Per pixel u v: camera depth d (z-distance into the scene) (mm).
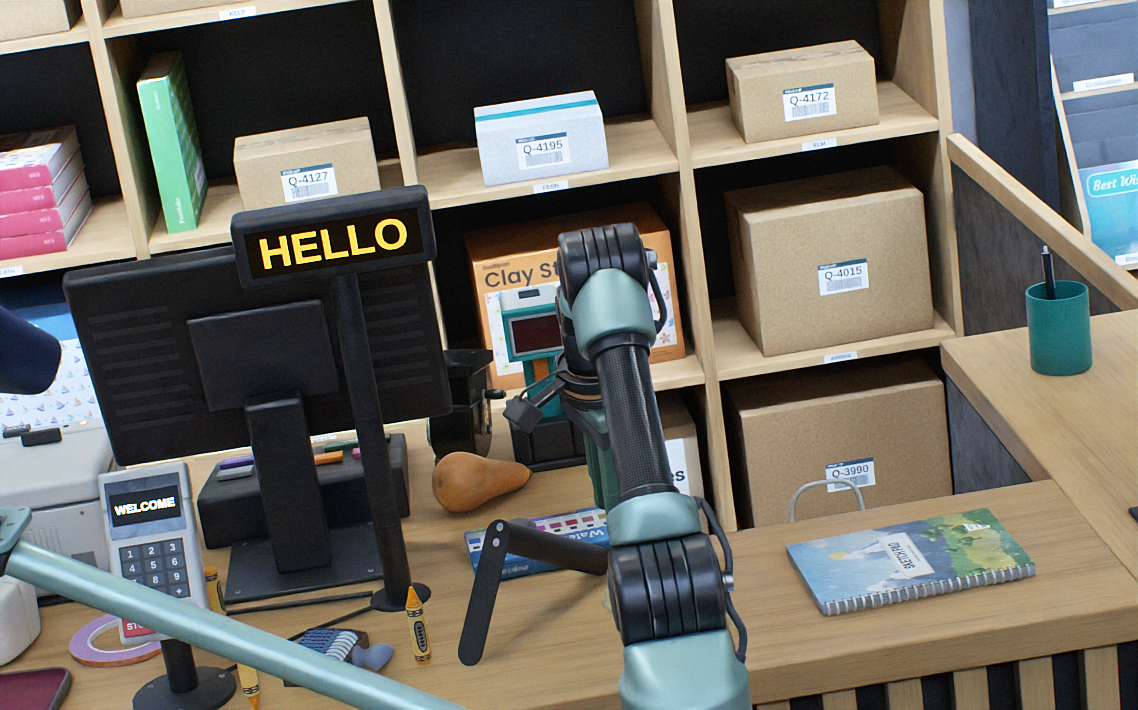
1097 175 3762
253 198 3608
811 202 3787
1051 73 3630
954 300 3769
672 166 3642
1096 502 2124
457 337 4143
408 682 1962
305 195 3618
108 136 3950
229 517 2312
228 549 2315
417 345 2184
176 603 1426
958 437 2607
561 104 3732
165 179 3615
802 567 2049
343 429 2236
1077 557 2015
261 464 2172
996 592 1970
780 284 3764
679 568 1445
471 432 2420
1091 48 3859
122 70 3629
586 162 3649
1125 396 2374
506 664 1969
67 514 2218
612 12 3961
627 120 3981
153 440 2212
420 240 1990
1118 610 1911
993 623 1914
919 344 3792
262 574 2224
